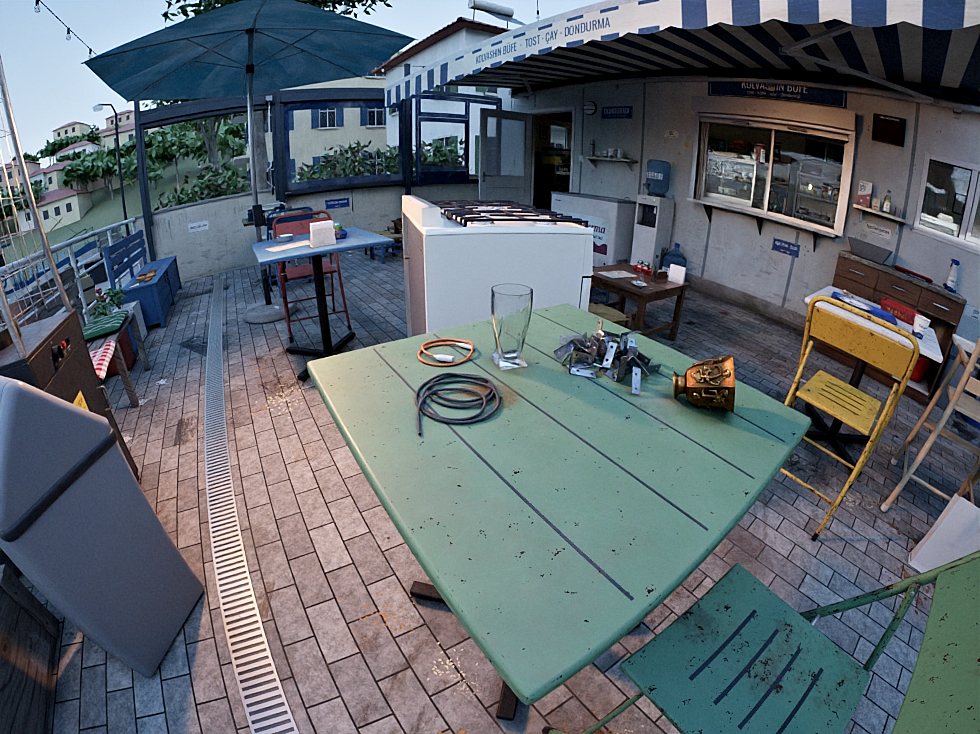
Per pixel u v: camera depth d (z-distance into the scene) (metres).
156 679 0.677
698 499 0.440
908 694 0.184
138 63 1.637
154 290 2.851
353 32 2.206
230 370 2.295
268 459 1.583
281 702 0.721
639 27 1.629
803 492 1.339
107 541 0.639
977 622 0.175
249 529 1.236
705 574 1.077
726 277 3.724
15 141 0.617
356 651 0.891
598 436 0.563
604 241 4.370
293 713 0.703
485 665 0.875
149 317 2.915
